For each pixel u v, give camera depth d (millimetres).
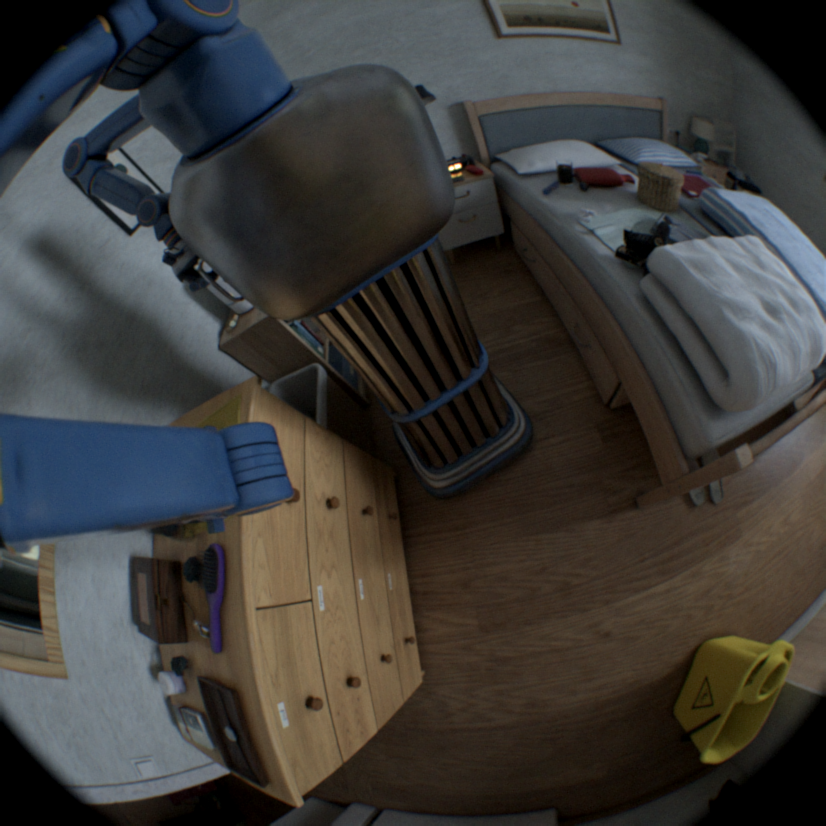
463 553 1140
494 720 748
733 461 357
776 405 388
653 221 775
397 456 1435
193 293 926
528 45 593
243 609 391
